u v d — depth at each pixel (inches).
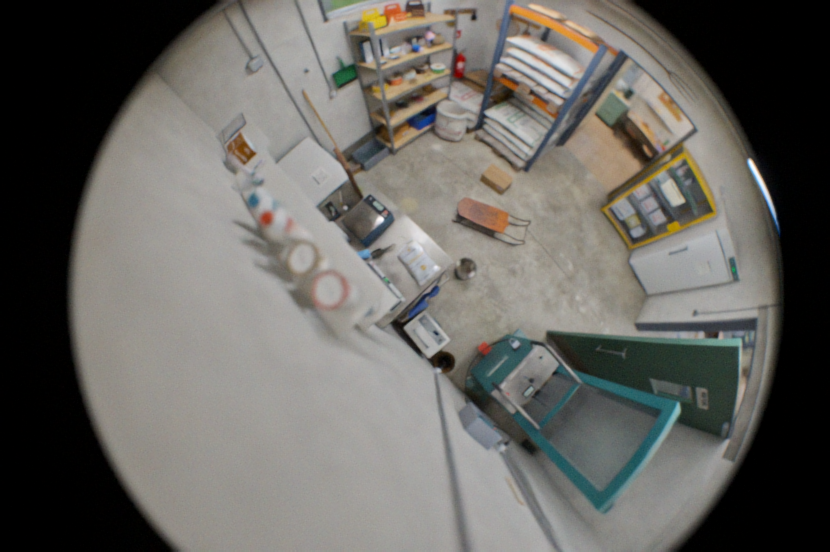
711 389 15.46
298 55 33.39
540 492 37.61
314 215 29.91
